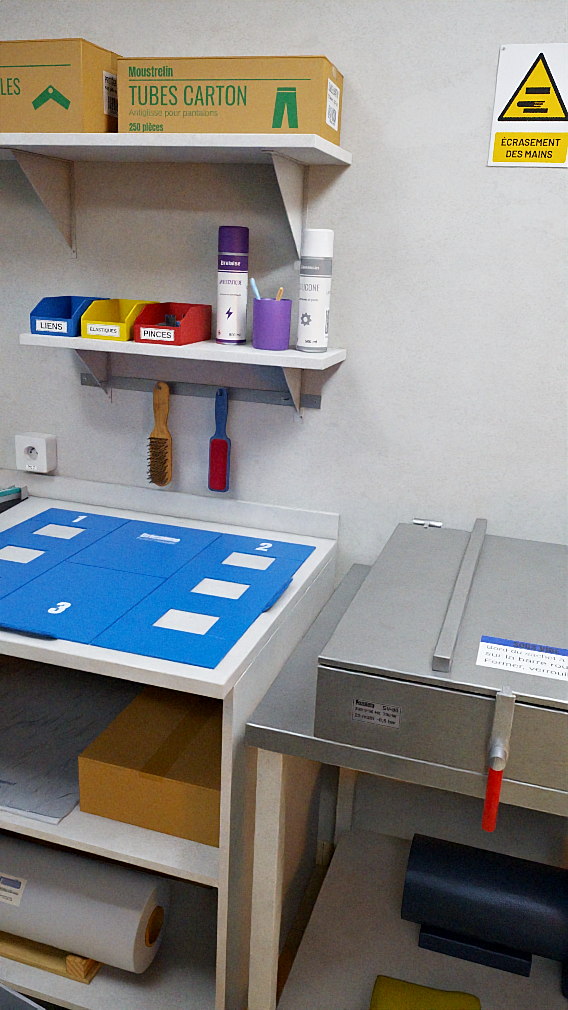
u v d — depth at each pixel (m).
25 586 1.555
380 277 1.723
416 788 2.022
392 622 1.288
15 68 1.559
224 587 1.601
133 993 1.631
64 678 2.020
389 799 2.053
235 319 1.743
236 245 1.699
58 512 1.986
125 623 1.422
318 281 1.651
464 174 1.622
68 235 1.894
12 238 1.956
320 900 1.802
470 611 1.341
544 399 1.689
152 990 1.639
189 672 1.276
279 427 1.880
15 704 1.898
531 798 1.129
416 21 1.576
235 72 1.511
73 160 1.845
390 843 1.987
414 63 1.597
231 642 1.371
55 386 2.028
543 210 1.597
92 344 1.744
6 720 1.833
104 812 1.544
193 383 1.911
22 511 1.994
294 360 1.620
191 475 1.980
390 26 1.592
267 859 1.319
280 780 1.272
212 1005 1.612
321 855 2.151
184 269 1.848
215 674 1.274
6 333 2.030
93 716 1.864
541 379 1.681
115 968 1.685
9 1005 0.618
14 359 2.043
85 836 1.498
